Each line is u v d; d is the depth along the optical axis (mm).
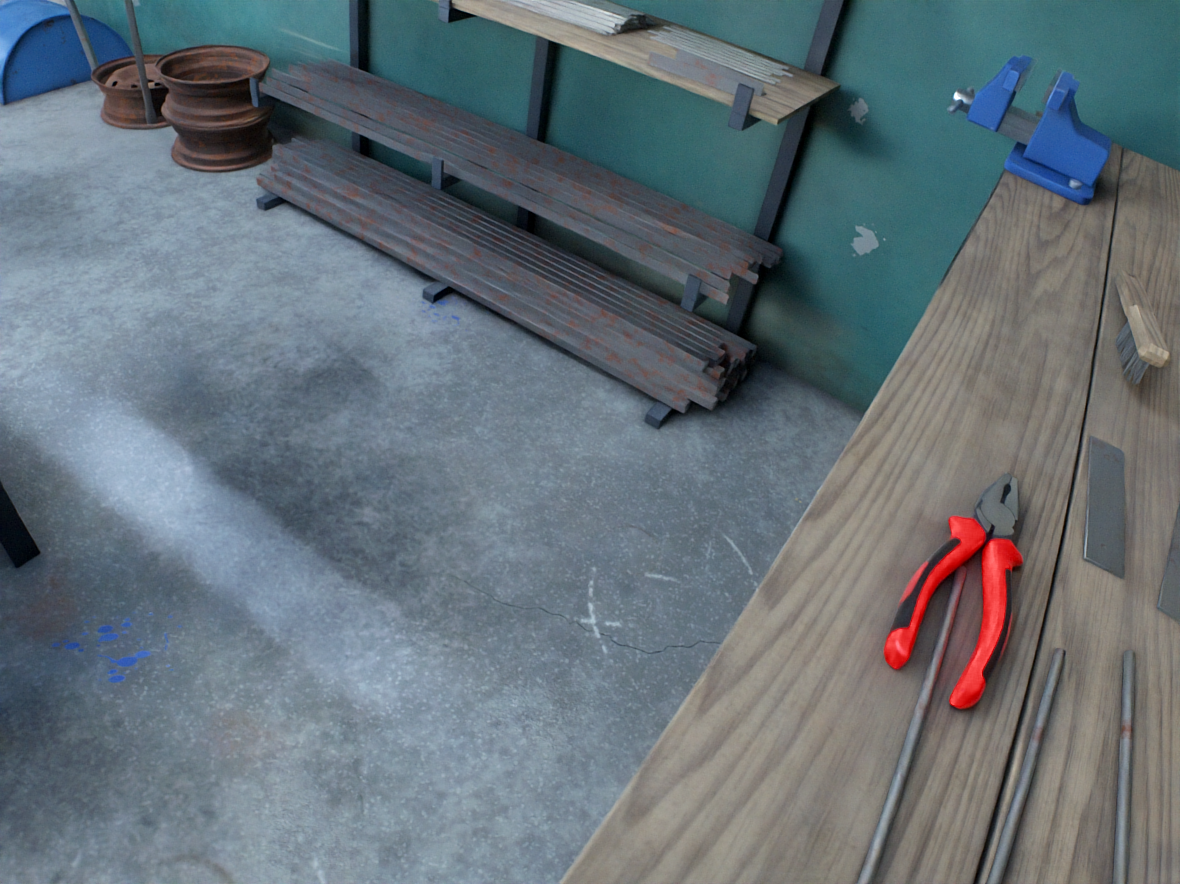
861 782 359
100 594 1297
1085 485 548
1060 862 340
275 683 1246
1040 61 1353
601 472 1711
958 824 349
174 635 1271
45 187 2203
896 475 521
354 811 1123
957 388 608
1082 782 372
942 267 1685
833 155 1691
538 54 1919
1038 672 420
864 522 484
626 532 1602
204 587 1348
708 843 329
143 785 1086
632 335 1904
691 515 1662
